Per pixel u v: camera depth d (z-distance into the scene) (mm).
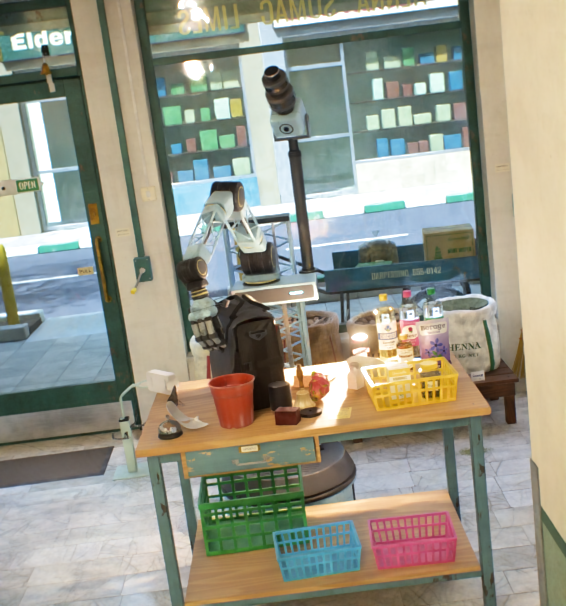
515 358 5665
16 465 5539
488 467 4733
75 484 5169
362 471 4872
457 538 3638
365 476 4806
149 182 5419
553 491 1428
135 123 5343
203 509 3691
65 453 5641
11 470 5469
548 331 1340
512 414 5246
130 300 5571
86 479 5220
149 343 5633
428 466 4833
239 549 3739
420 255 7157
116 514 4720
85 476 5257
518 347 5649
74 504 4905
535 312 1400
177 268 3312
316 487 4141
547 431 1418
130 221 5466
